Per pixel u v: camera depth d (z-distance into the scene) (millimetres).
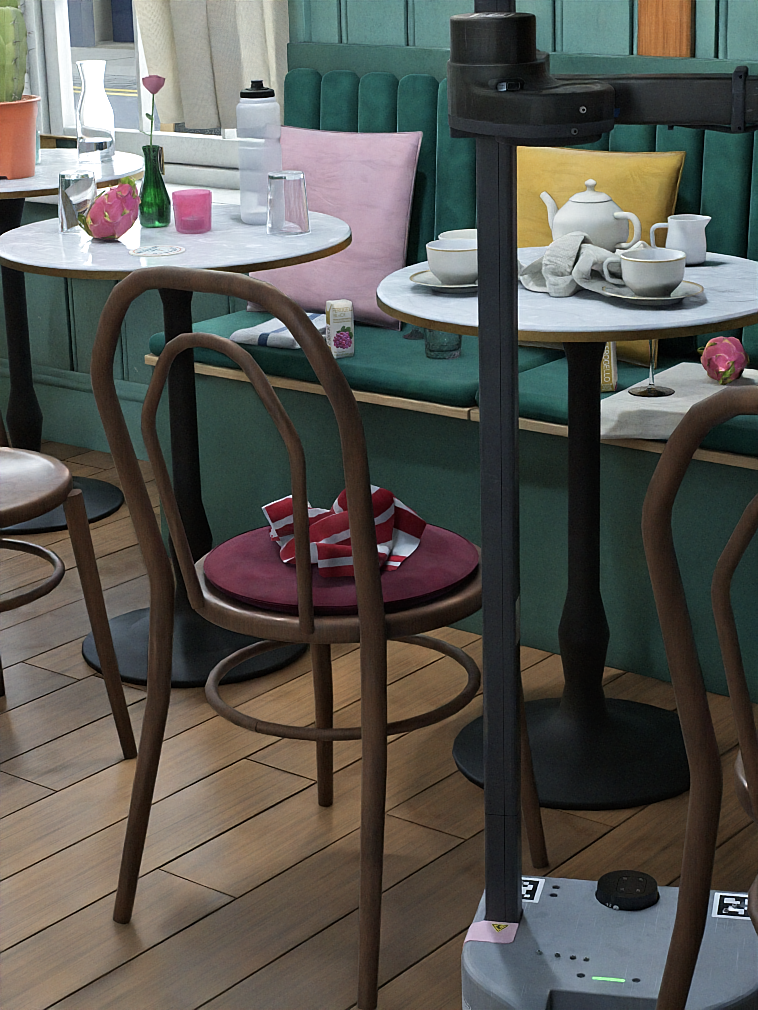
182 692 3475
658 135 3679
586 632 3094
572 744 3112
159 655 2644
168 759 3214
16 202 4289
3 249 3359
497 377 2175
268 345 3860
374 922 2483
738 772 2048
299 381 3787
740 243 3626
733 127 1999
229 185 4701
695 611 3390
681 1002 2075
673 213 3600
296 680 3512
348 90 4099
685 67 3647
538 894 2429
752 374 3563
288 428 2346
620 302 2830
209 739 3284
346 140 3996
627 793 3016
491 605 2253
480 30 1957
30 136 4126
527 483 3541
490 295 2150
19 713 3406
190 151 4781
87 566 3113
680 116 2013
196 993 2542
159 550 2604
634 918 2367
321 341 2282
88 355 4903
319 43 4171
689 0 3660
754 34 3618
